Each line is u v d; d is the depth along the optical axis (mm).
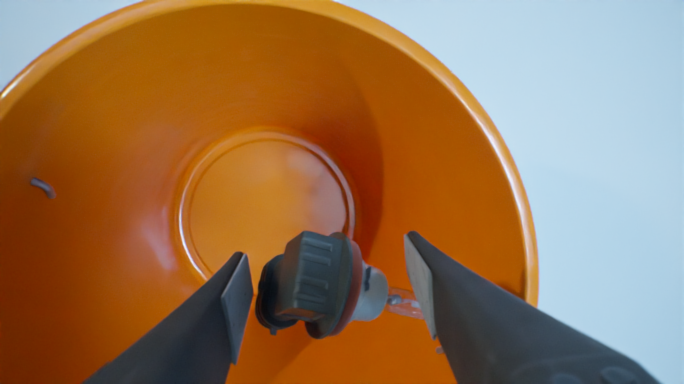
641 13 516
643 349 540
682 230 538
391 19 482
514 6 497
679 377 548
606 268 529
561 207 517
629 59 517
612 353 74
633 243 531
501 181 221
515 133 506
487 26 495
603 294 530
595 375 69
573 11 506
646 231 532
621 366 71
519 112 505
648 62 520
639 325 538
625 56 516
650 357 542
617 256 529
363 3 477
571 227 520
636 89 520
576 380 68
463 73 495
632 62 518
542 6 501
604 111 517
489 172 227
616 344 536
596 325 531
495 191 229
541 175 512
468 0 491
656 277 537
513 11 497
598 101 516
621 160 523
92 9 446
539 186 513
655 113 525
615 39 514
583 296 527
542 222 516
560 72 508
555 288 522
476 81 497
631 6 514
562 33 506
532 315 89
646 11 516
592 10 508
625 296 534
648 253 534
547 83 507
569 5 505
